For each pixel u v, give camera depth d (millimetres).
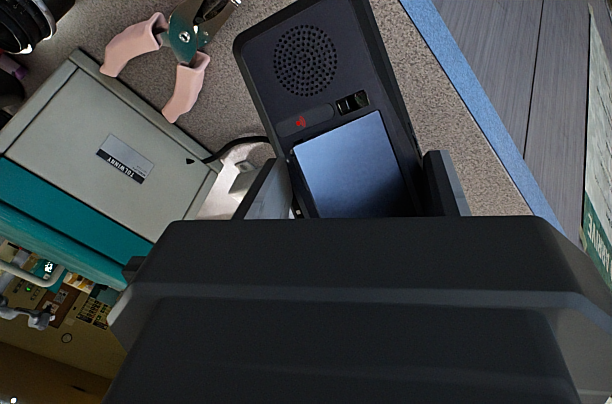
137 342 77
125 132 367
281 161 155
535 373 60
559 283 70
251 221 99
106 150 353
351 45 135
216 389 66
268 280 81
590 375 79
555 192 433
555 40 502
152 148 383
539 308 69
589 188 541
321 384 64
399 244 84
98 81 356
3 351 10949
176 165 399
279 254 87
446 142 286
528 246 78
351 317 74
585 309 68
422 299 73
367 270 80
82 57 347
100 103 354
